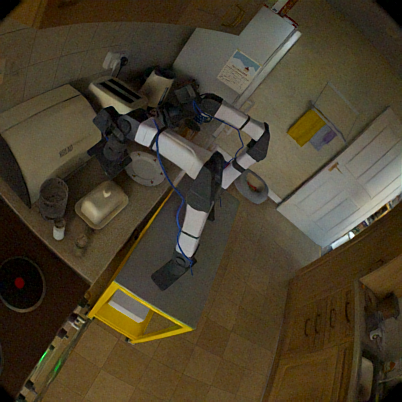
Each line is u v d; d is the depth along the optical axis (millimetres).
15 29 362
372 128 2012
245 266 2248
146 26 957
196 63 1538
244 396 1426
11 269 488
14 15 206
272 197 3179
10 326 408
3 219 547
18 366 356
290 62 2116
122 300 1183
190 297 832
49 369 939
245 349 1710
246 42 1330
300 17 1749
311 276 2074
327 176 2566
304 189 2780
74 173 714
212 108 797
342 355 1143
